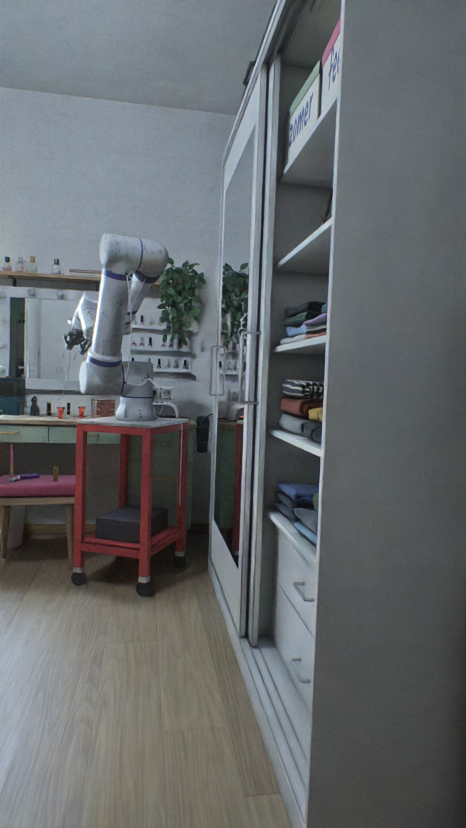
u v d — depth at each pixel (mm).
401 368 1125
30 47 2865
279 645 1895
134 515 2741
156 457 3106
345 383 1107
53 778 1385
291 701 1634
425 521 1154
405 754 1180
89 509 3512
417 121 1098
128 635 2166
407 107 1093
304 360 2008
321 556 1121
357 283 1098
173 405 3285
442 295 1130
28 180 3332
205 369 3580
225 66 2972
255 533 1928
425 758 1188
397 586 1153
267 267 1873
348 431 1114
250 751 1513
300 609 1661
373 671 1155
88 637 2137
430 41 1093
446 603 1174
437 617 1172
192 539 3495
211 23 2618
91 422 2586
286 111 1942
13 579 2707
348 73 1069
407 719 1175
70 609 2386
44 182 3348
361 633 1146
